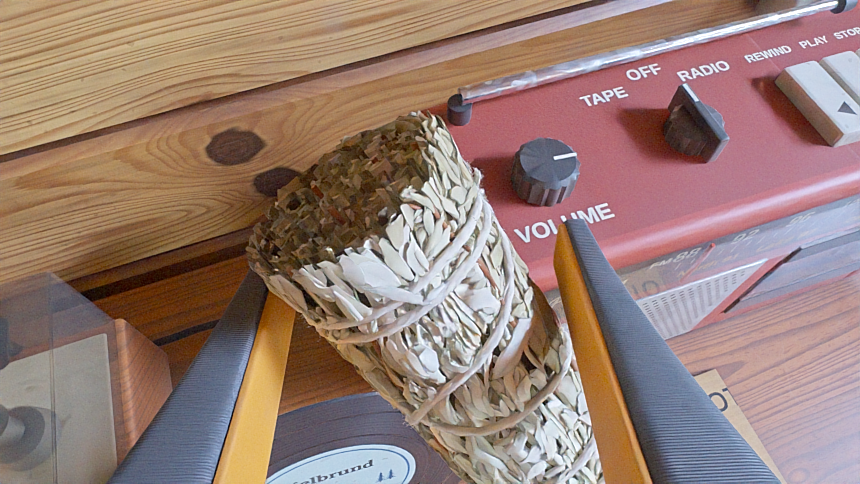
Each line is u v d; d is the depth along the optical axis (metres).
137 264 0.461
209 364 0.078
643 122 0.270
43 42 0.278
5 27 0.266
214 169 0.394
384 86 0.385
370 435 0.257
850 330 0.420
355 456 0.266
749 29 0.282
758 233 0.266
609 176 0.254
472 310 0.080
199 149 0.373
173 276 0.482
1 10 0.259
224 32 0.309
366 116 0.403
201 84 0.331
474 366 0.082
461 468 0.099
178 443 0.068
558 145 0.244
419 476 0.309
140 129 0.351
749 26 0.281
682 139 0.254
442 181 0.075
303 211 0.083
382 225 0.069
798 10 0.284
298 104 0.371
